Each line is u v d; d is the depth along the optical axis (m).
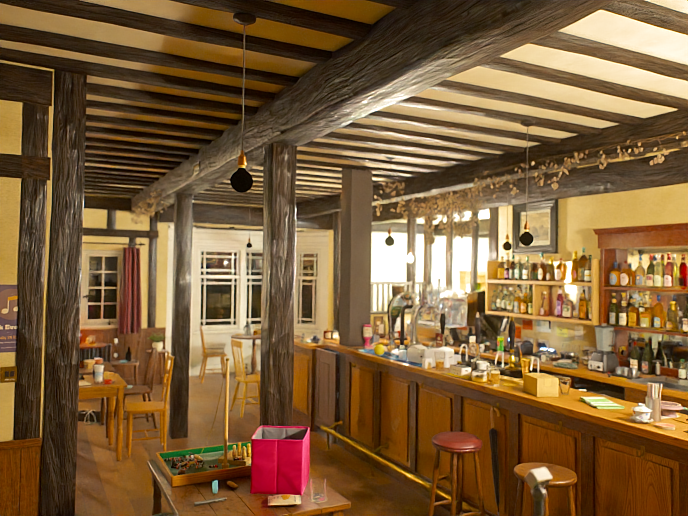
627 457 3.360
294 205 4.102
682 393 4.538
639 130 4.376
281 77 3.488
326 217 11.133
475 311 7.311
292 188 4.099
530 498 3.997
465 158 5.963
